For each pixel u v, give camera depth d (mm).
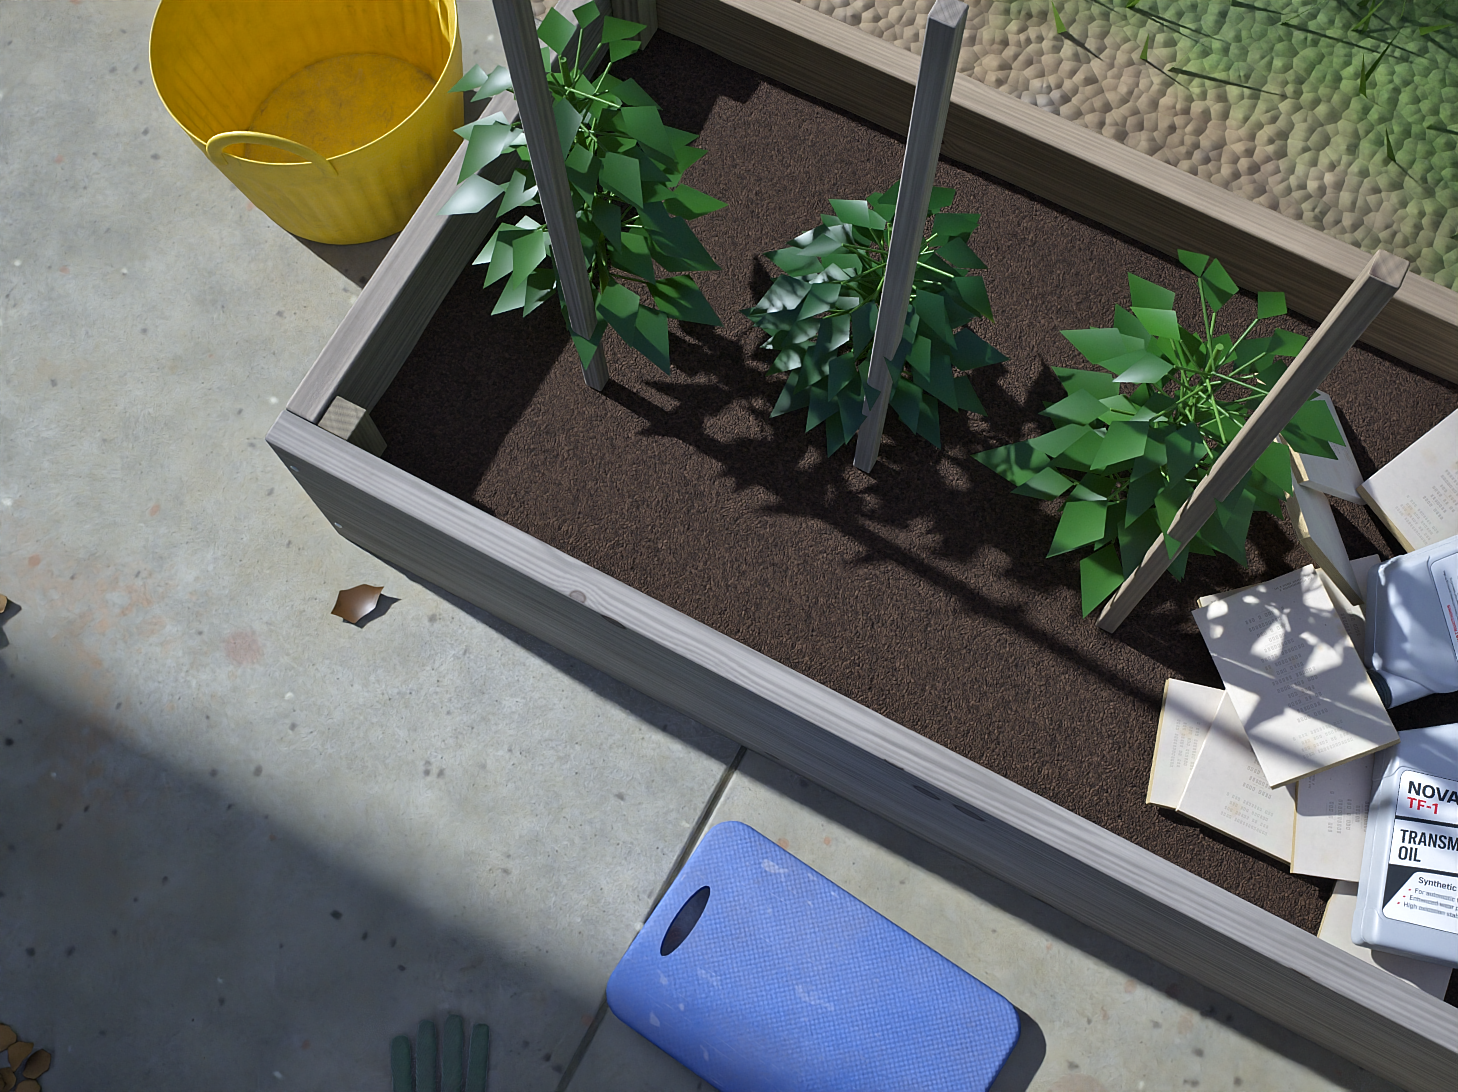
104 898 1713
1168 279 1715
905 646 1590
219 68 1927
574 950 1690
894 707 1569
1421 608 1486
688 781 1746
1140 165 1644
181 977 1686
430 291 1676
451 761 1757
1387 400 1664
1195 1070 1641
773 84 1801
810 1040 1630
